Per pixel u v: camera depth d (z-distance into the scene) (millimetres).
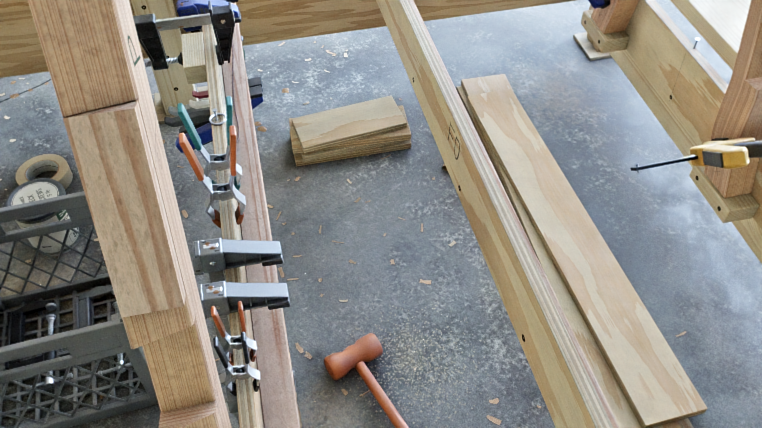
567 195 1663
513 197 1686
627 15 1399
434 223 1684
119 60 494
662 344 1399
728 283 1564
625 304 1461
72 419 1336
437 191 1753
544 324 893
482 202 1061
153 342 601
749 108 1034
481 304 1532
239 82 1329
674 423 1311
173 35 1760
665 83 1332
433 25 2222
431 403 1381
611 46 1436
